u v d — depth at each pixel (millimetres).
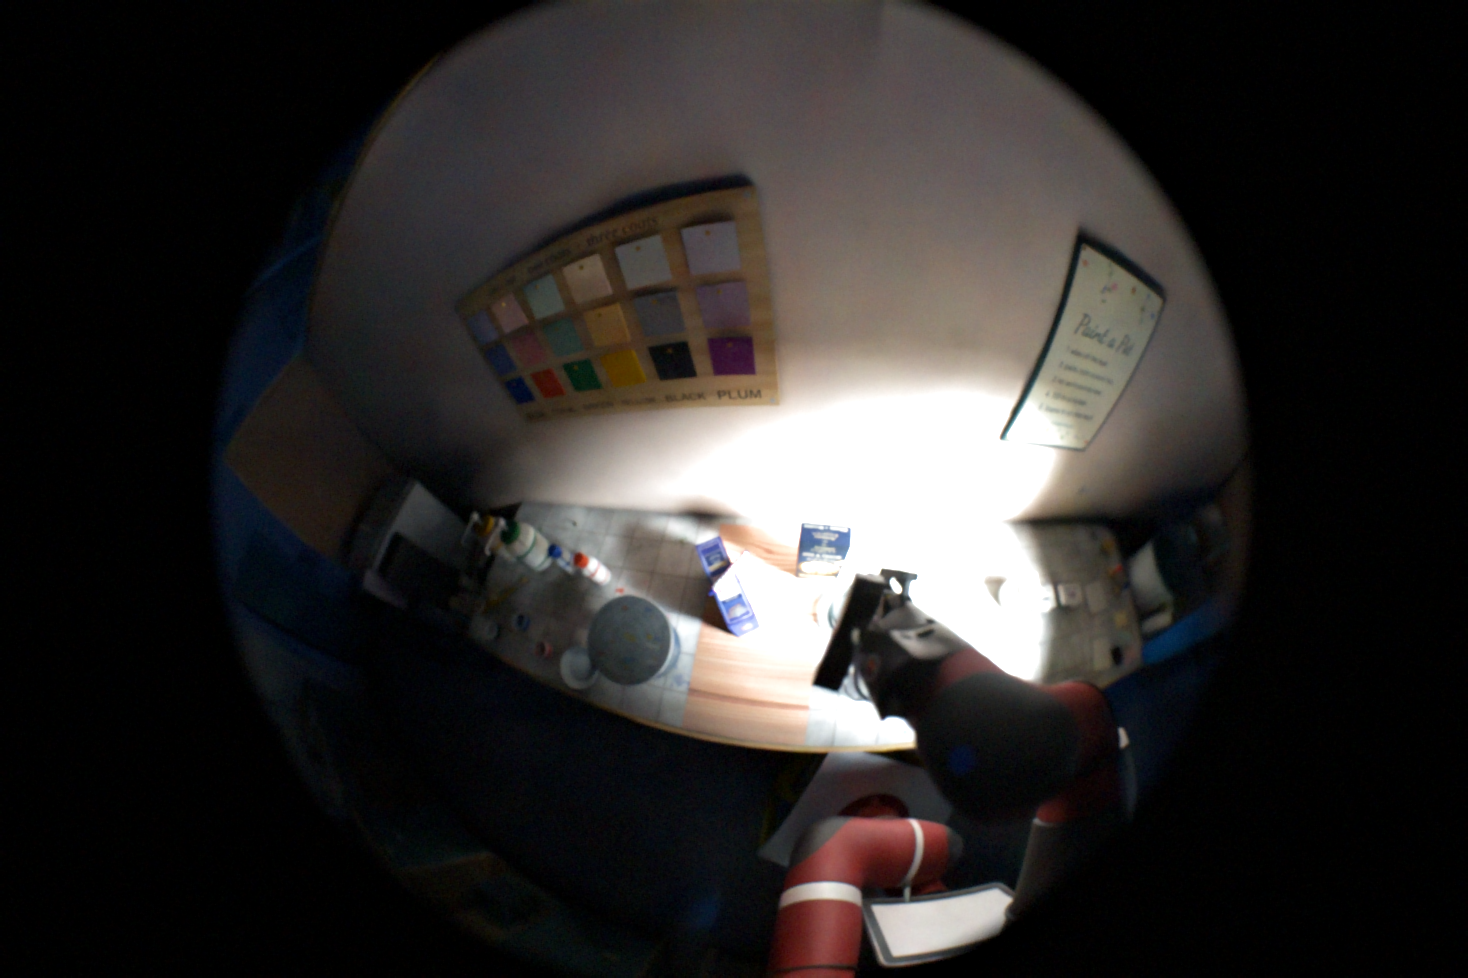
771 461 655
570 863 574
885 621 253
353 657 1101
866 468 621
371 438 923
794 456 630
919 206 212
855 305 354
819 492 716
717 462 685
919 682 161
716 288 355
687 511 884
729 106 152
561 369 502
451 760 900
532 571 845
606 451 712
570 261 326
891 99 104
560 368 500
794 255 313
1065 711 62
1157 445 252
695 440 637
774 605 692
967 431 477
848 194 229
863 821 236
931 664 161
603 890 467
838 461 620
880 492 678
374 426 807
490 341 445
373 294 289
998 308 278
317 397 497
